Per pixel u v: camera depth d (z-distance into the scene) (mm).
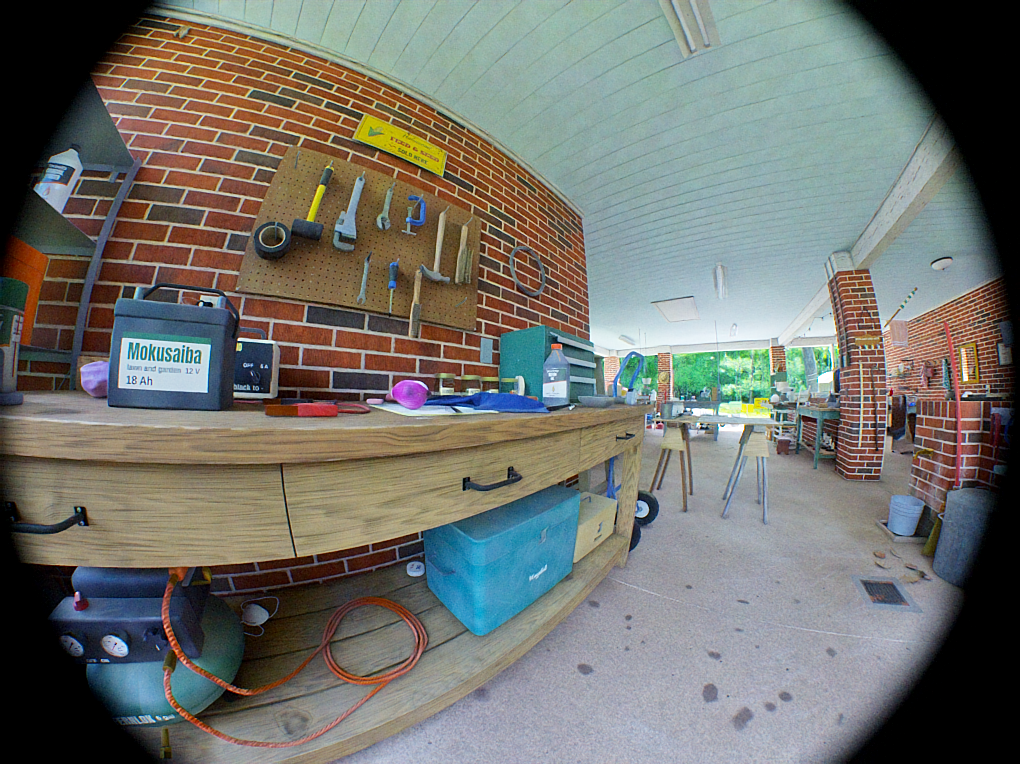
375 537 285
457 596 598
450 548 623
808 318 2598
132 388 140
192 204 354
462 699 410
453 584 613
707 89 590
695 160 1103
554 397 901
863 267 985
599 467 2987
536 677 497
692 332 5515
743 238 1733
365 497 282
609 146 1198
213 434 155
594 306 4466
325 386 729
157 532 100
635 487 1080
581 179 1556
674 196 1517
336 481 259
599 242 2415
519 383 1041
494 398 664
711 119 757
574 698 404
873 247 724
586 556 947
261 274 552
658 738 215
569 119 1040
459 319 1077
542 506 761
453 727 314
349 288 759
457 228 1064
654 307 4175
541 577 710
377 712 249
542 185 1591
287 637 365
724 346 6067
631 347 8130
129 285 255
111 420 79
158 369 173
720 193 1310
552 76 766
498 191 1282
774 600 513
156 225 282
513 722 338
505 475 451
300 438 219
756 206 1273
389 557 834
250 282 530
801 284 2095
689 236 1986
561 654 586
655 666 456
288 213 582
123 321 124
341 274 736
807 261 1613
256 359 442
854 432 1162
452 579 616
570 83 795
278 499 209
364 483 283
